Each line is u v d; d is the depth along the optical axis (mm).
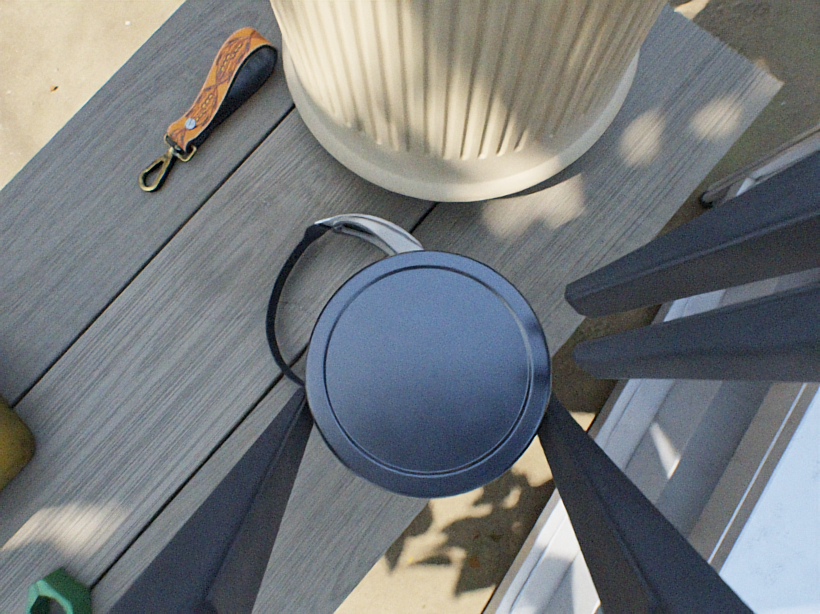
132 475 297
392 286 118
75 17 985
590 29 154
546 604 632
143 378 305
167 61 336
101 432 302
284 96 326
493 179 256
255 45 298
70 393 307
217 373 302
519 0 135
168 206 320
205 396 300
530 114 200
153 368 305
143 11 976
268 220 314
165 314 310
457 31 148
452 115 194
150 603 60
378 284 118
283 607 280
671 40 313
